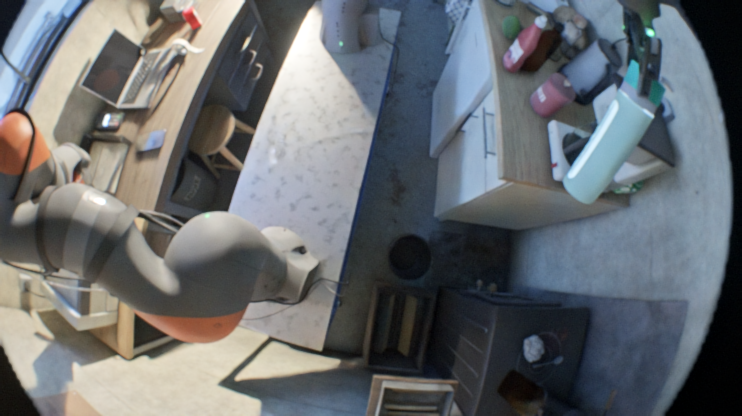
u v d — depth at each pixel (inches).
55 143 23.74
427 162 60.49
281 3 75.91
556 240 38.73
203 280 12.61
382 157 61.00
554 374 22.86
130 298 10.34
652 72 5.41
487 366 23.95
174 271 12.45
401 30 71.01
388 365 41.79
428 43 69.60
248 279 14.87
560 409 15.89
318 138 33.11
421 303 45.79
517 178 23.86
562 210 31.24
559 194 25.37
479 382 24.11
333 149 32.69
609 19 22.73
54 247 7.31
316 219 30.62
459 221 56.98
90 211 9.15
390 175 59.91
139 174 29.66
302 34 37.79
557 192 24.91
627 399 12.38
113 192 28.76
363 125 33.41
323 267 29.28
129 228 11.16
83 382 13.94
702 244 8.72
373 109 33.96
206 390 25.54
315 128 33.47
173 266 12.56
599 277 26.60
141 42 36.66
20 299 14.66
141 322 37.05
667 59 12.64
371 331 42.59
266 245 18.55
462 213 44.98
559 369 22.96
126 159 30.22
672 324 10.62
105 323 22.12
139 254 11.22
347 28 32.57
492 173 29.19
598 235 28.54
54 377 10.30
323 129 33.40
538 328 24.62
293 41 70.75
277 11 74.82
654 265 16.79
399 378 27.86
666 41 11.50
